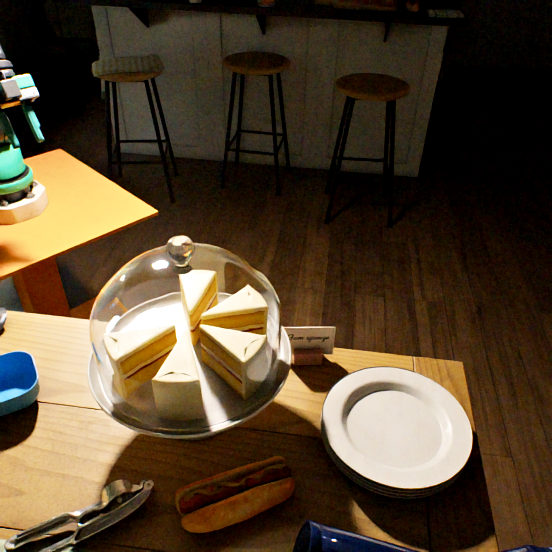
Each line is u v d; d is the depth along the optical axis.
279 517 0.671
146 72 2.426
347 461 0.689
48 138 3.409
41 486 0.696
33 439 0.752
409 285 2.284
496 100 4.228
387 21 2.306
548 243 2.578
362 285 2.275
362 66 2.776
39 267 1.473
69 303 2.131
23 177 1.319
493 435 1.679
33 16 3.843
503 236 2.618
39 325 0.939
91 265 2.338
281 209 2.770
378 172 3.116
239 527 0.659
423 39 2.659
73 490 0.693
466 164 3.266
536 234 2.641
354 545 0.516
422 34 2.646
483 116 3.935
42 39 3.976
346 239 2.559
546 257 2.482
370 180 3.061
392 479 0.671
